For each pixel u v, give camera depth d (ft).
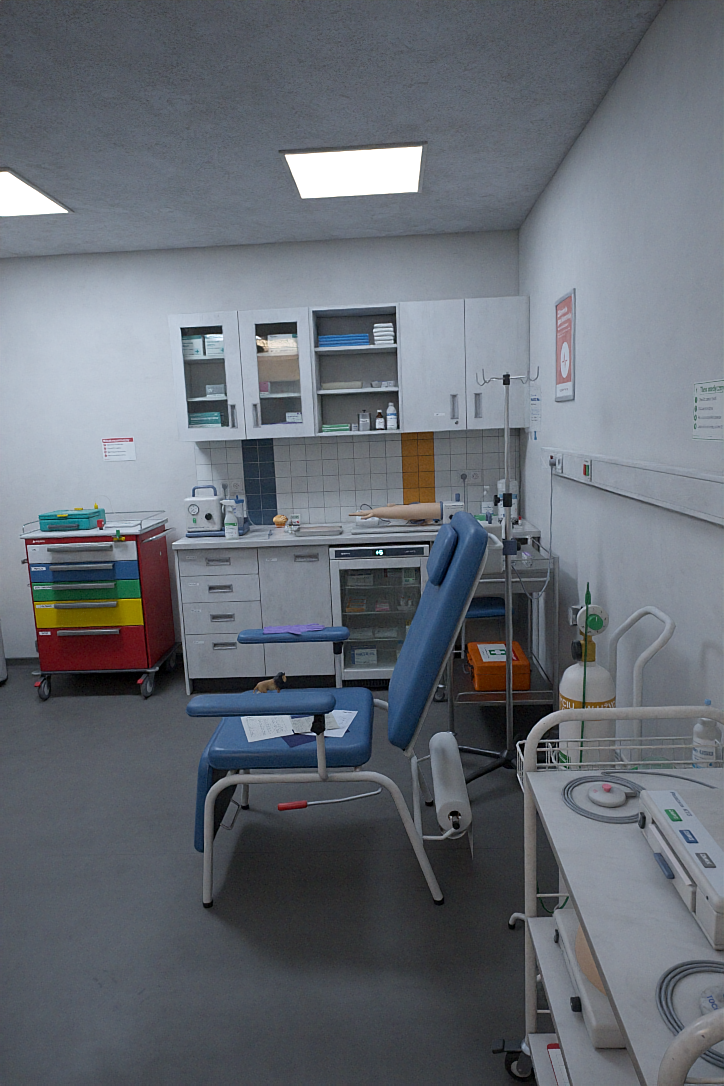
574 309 9.618
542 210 11.409
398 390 13.269
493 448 14.201
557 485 11.049
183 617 13.117
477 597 14.748
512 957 6.497
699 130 5.669
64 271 13.994
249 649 13.135
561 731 6.023
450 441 14.213
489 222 12.973
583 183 9.013
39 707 13.054
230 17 6.190
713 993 2.861
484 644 11.752
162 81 7.261
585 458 8.762
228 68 7.058
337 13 6.199
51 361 14.296
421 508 12.932
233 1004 6.102
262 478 14.493
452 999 6.054
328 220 12.407
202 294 13.960
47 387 14.386
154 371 14.246
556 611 10.145
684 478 5.813
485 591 10.454
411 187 10.759
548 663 12.200
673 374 6.365
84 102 7.643
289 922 7.085
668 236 6.367
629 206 7.352
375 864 7.959
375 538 12.594
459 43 6.779
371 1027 5.808
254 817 9.033
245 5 6.024
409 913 7.139
